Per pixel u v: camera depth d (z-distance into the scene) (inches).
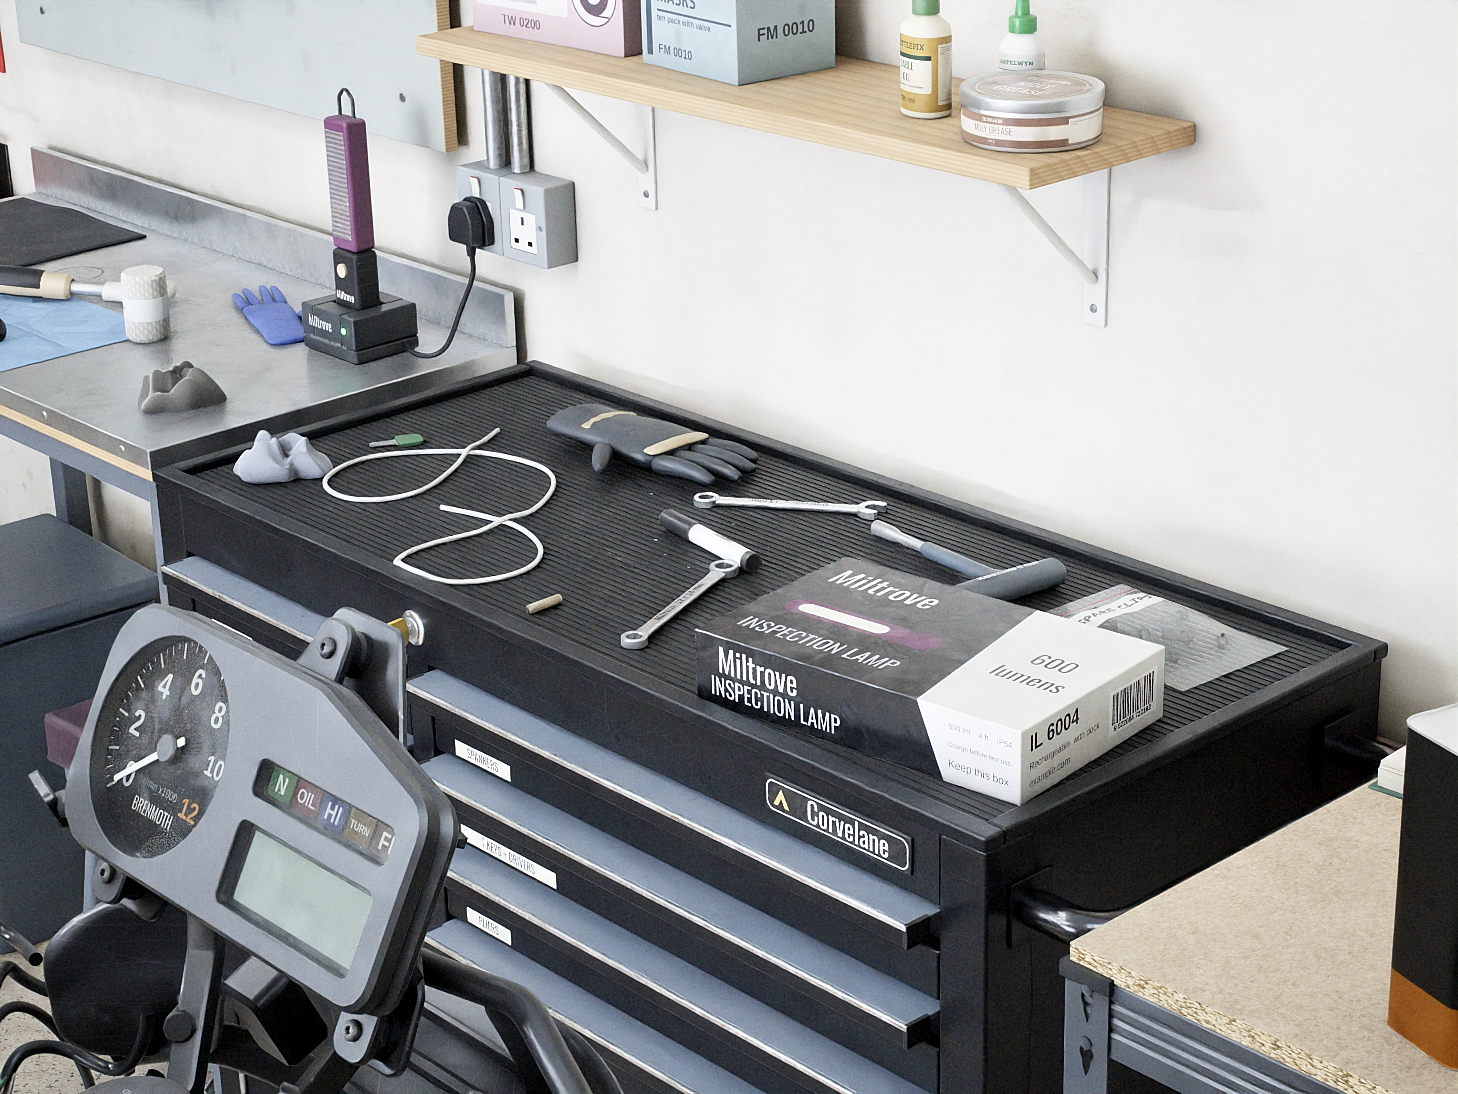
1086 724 79.06
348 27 119.75
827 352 104.70
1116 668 80.17
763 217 105.33
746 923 83.50
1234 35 86.83
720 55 95.86
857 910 78.06
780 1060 82.65
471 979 41.71
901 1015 78.42
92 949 51.66
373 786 41.06
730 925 83.41
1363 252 85.42
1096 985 66.83
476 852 94.91
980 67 95.09
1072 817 77.68
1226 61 87.33
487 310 118.25
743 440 105.50
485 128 115.02
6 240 135.93
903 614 84.24
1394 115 83.26
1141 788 79.57
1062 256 94.63
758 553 95.40
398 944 40.36
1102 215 92.61
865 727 80.26
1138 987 66.03
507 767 91.59
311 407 111.76
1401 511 86.99
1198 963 66.26
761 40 95.60
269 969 48.40
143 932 51.50
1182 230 90.46
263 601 99.55
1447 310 83.73
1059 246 91.76
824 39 97.27
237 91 127.63
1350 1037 63.06
